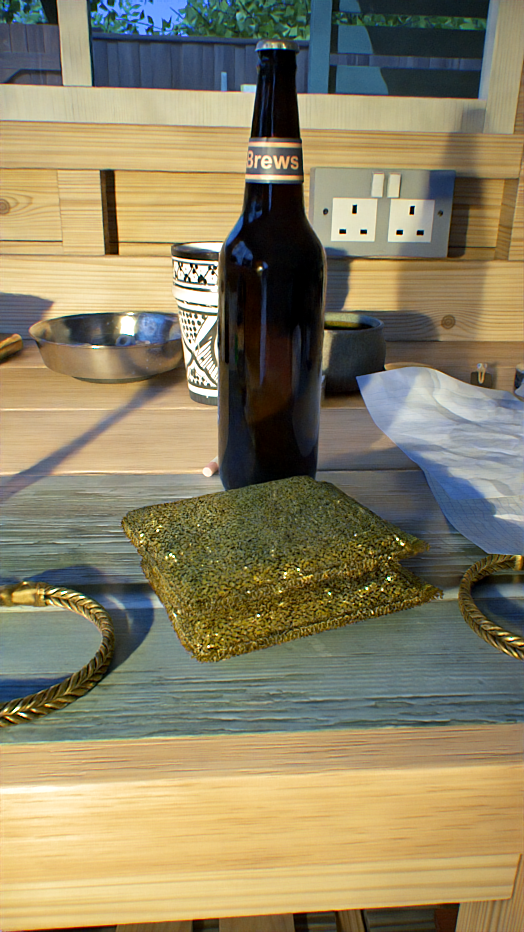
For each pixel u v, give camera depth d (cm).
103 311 81.1
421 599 33.0
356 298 82.9
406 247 78.8
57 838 24.8
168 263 79.7
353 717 27.1
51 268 78.9
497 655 30.8
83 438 53.7
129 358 63.5
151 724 26.6
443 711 27.6
